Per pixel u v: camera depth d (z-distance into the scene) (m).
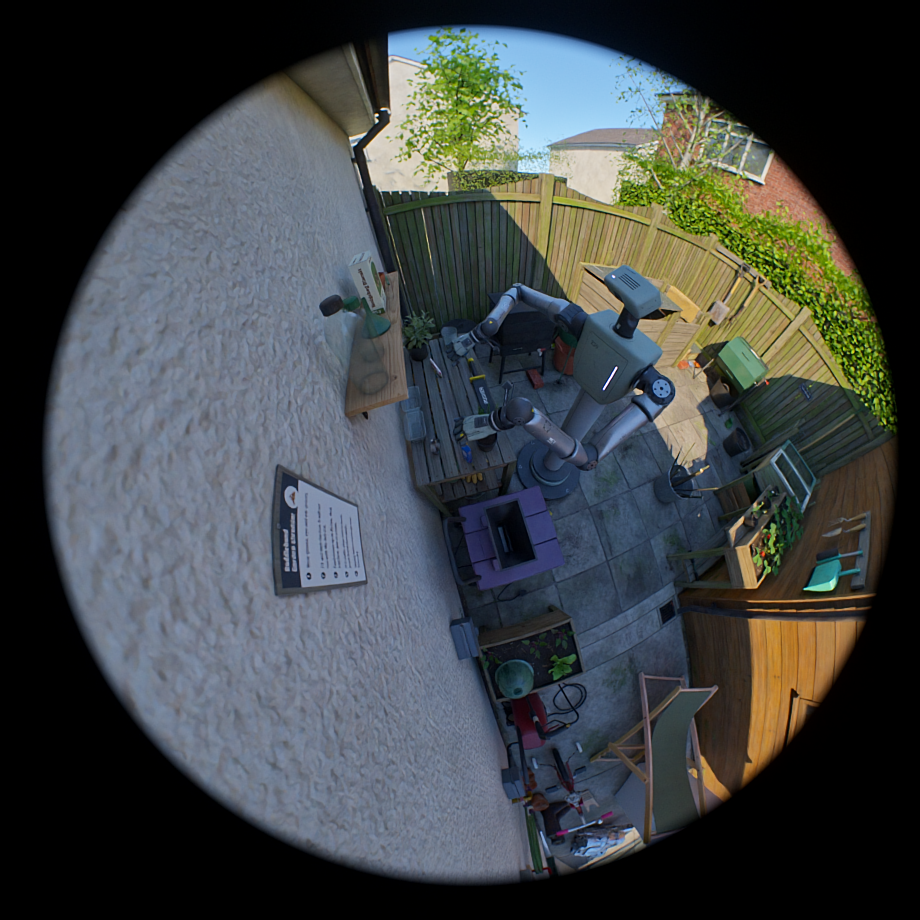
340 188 0.466
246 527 0.162
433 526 1.219
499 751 0.629
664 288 1.869
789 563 0.462
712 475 1.624
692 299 1.985
